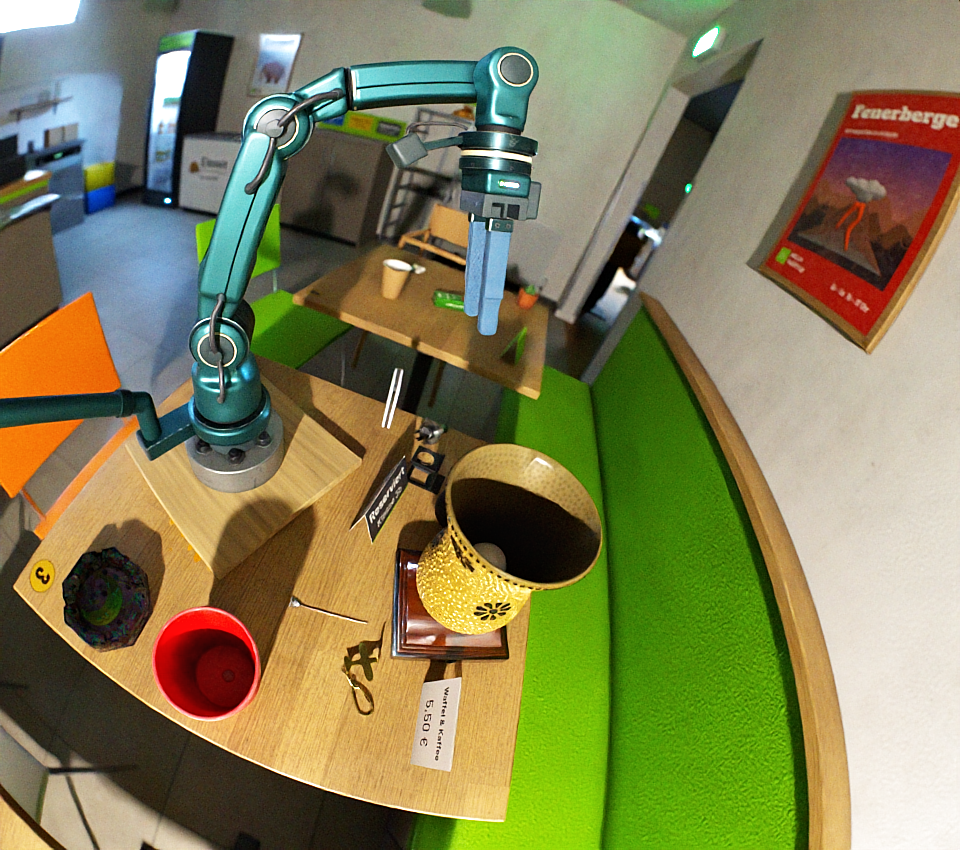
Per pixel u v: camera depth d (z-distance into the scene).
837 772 0.187
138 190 2.909
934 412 0.272
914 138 0.228
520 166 0.260
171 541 0.367
